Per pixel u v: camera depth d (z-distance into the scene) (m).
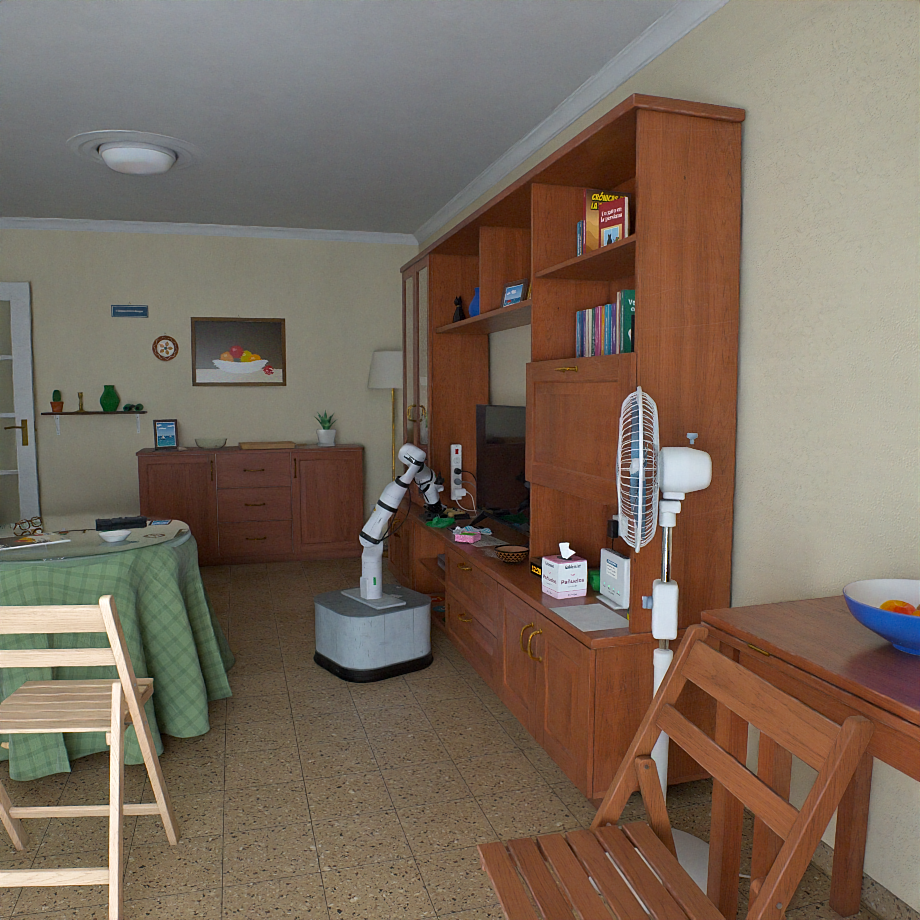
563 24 2.506
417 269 4.459
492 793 2.339
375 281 5.991
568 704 2.278
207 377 5.690
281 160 4.017
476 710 2.964
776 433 2.088
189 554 2.761
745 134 2.163
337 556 5.690
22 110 3.189
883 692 1.161
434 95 3.137
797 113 1.953
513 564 3.024
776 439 2.089
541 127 3.478
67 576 2.318
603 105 2.994
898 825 1.696
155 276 5.522
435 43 2.652
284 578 5.081
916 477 1.643
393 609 3.318
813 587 1.963
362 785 2.387
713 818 1.634
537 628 2.501
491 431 3.762
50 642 2.296
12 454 5.197
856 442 1.809
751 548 2.207
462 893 1.855
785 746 1.071
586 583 2.557
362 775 2.451
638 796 2.311
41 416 5.385
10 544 2.493
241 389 5.773
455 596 3.457
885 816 1.734
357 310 5.971
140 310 5.506
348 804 2.273
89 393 5.465
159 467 5.245
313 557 5.639
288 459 5.491
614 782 1.382
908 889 1.665
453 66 2.848
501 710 2.964
